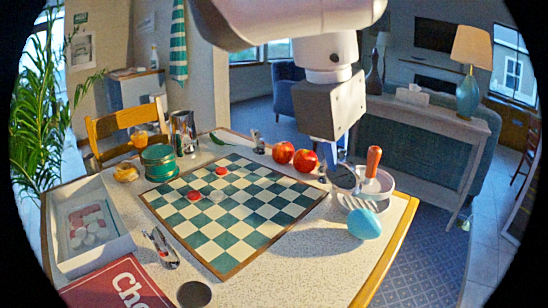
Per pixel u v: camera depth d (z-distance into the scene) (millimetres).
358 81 328
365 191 476
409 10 3682
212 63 1517
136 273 280
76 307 178
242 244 409
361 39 4598
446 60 3514
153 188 554
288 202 532
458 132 1133
